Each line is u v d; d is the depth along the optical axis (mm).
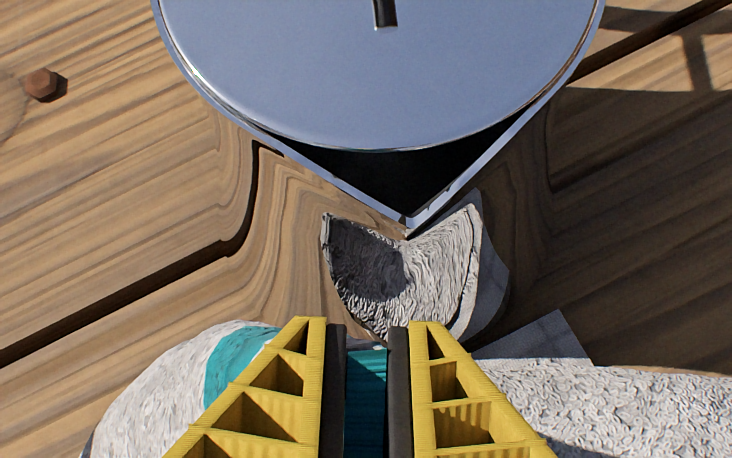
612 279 379
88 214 388
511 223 337
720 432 351
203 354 240
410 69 283
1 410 370
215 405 153
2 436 367
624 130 393
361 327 354
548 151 339
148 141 395
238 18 289
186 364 255
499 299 362
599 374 360
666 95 397
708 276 378
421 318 352
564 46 285
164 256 383
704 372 370
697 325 374
